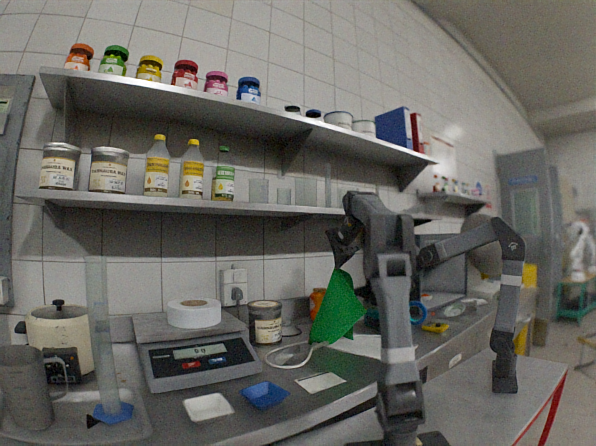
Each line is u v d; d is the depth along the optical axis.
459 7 2.175
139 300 0.851
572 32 2.246
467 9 2.429
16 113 0.611
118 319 0.790
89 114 0.788
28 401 0.272
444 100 2.239
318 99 1.382
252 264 1.112
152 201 0.688
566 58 2.788
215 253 1.029
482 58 3.208
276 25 1.266
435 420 0.505
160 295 0.895
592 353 1.765
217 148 1.062
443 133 2.149
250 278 1.101
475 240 0.724
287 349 0.791
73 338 0.508
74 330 0.514
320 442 0.469
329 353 0.817
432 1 2.162
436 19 2.403
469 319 1.042
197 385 0.564
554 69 3.130
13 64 0.603
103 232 0.804
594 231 4.855
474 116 2.651
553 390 0.502
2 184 0.580
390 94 1.754
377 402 0.456
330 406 0.538
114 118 0.840
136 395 0.471
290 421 0.479
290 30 1.315
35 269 0.658
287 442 0.469
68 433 0.304
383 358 0.483
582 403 1.149
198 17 1.032
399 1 2.029
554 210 3.137
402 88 1.850
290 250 1.221
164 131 0.945
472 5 2.352
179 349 0.625
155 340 0.621
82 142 0.775
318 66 1.403
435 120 2.089
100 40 0.800
